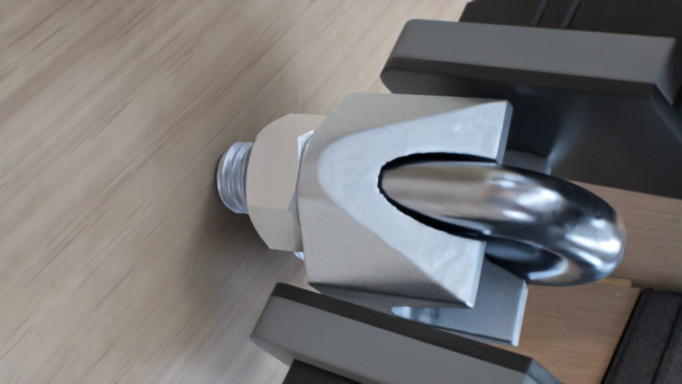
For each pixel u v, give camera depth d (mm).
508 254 147
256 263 155
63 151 122
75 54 122
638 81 124
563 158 147
